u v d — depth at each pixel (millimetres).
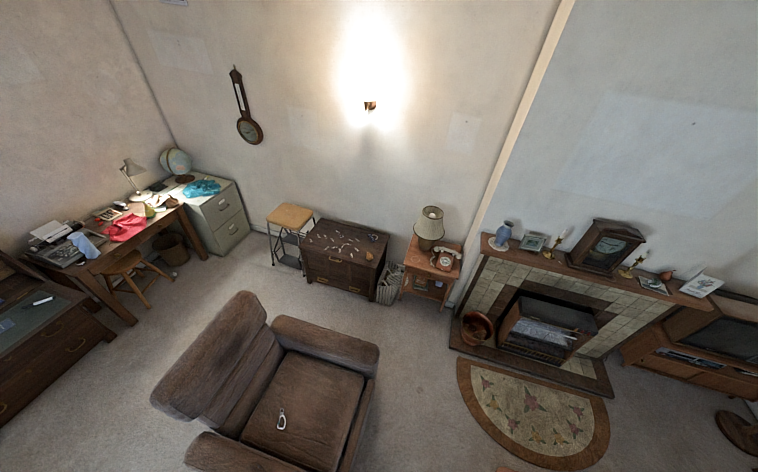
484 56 1587
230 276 2742
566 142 1487
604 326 2105
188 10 1885
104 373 1996
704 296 1716
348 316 2522
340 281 2581
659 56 1176
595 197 1631
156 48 2135
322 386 1648
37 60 1734
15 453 1636
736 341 1860
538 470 1795
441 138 1961
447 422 1955
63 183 1998
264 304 2538
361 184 2420
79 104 1977
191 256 2891
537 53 1512
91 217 2190
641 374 2352
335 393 1624
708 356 1992
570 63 1272
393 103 1899
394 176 2273
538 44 1487
